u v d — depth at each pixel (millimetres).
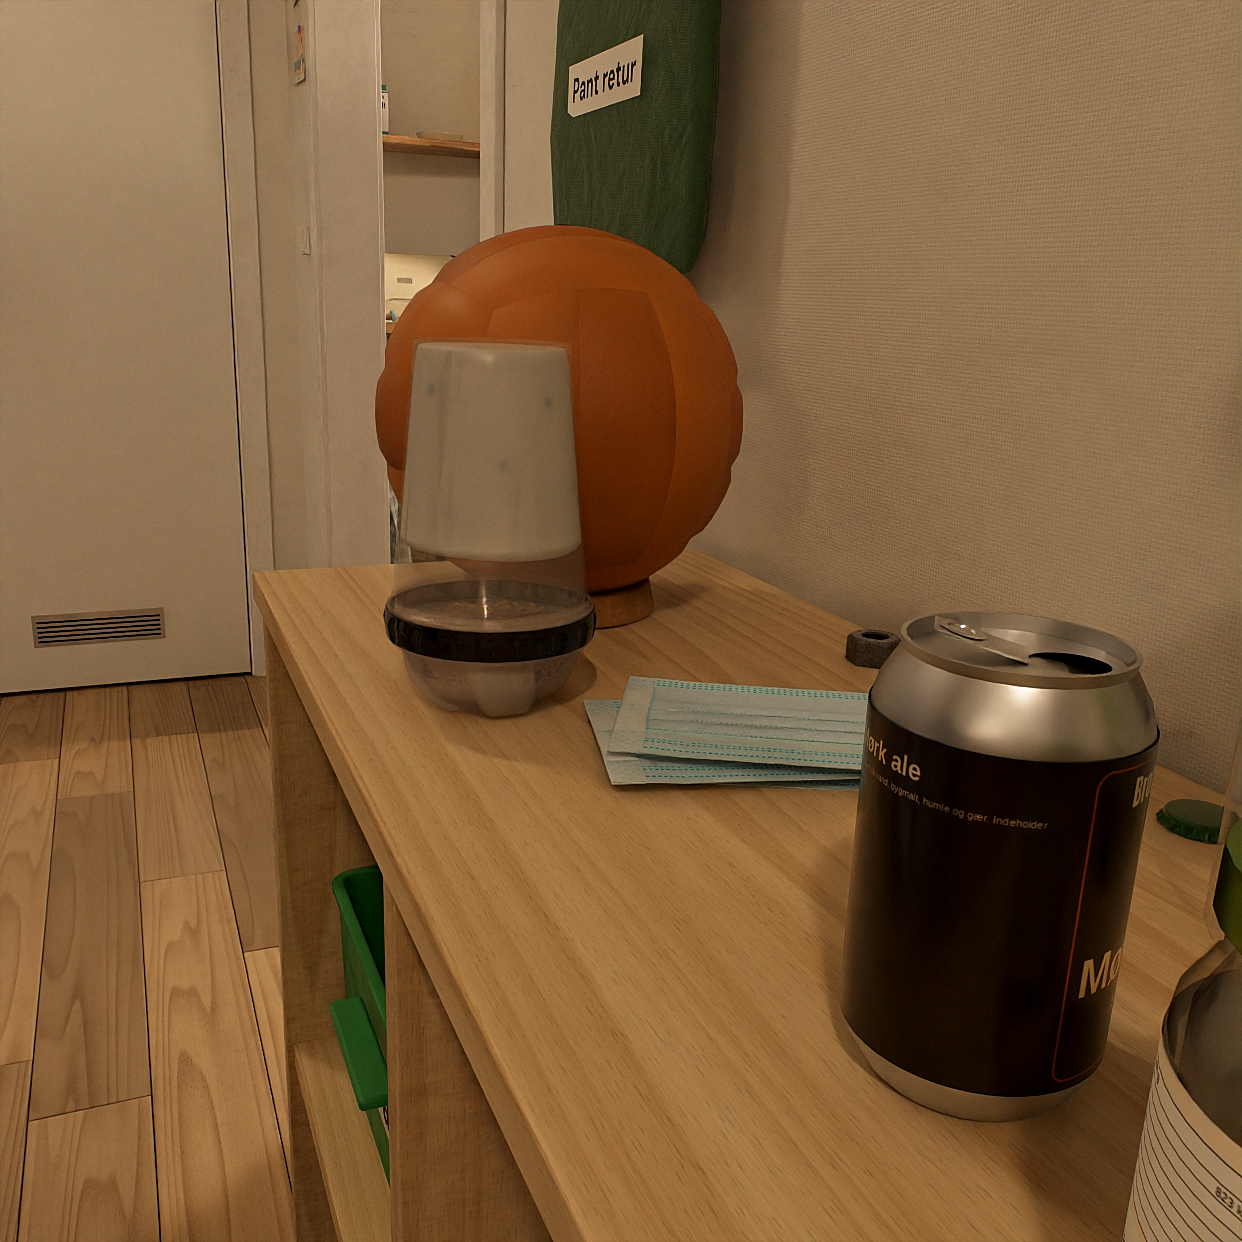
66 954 1765
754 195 826
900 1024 279
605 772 483
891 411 700
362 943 738
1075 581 574
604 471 610
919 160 658
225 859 2073
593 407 600
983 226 615
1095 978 270
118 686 2924
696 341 634
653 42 836
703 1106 286
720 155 867
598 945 355
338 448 2577
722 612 737
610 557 648
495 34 1284
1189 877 412
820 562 784
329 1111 807
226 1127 1418
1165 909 390
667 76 821
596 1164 266
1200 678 511
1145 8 511
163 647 2932
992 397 618
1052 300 574
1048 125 568
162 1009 1642
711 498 669
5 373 2635
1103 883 262
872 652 633
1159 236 513
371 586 767
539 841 420
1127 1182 266
